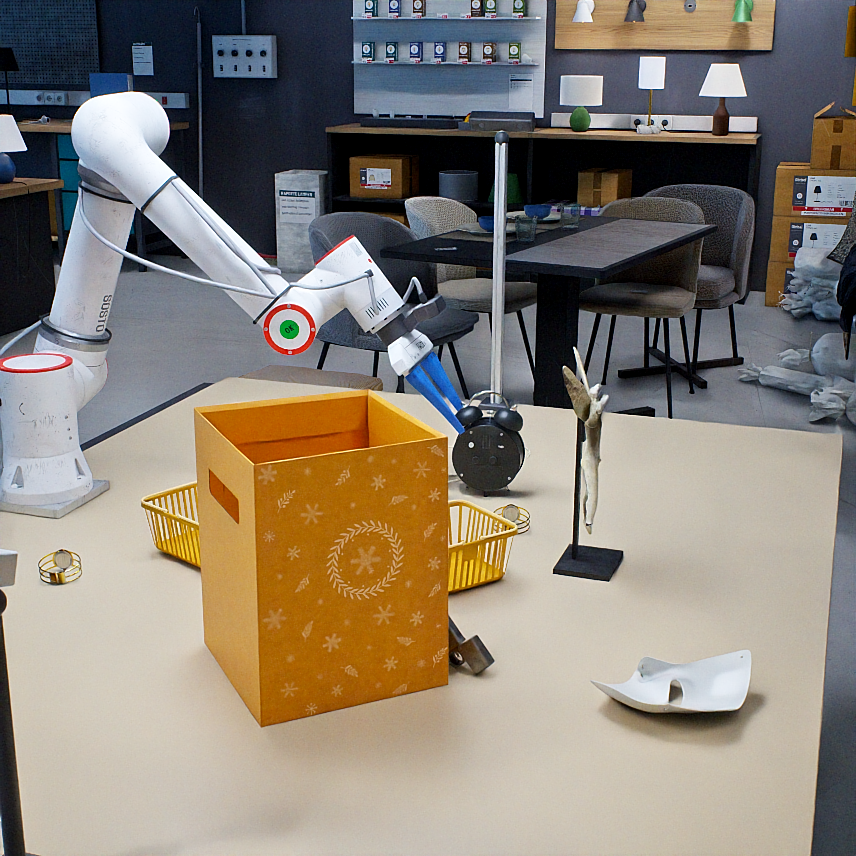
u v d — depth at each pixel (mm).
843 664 3028
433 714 1403
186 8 8218
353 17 7761
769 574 1778
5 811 1084
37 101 8617
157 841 1178
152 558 1822
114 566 1793
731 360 5808
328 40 7983
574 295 4595
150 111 1988
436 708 1416
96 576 1760
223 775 1284
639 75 7175
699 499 2069
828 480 2162
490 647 1559
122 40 8418
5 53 8396
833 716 2794
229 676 1472
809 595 1711
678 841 1182
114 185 1895
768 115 7297
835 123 6785
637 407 5155
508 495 2083
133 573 1770
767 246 7496
